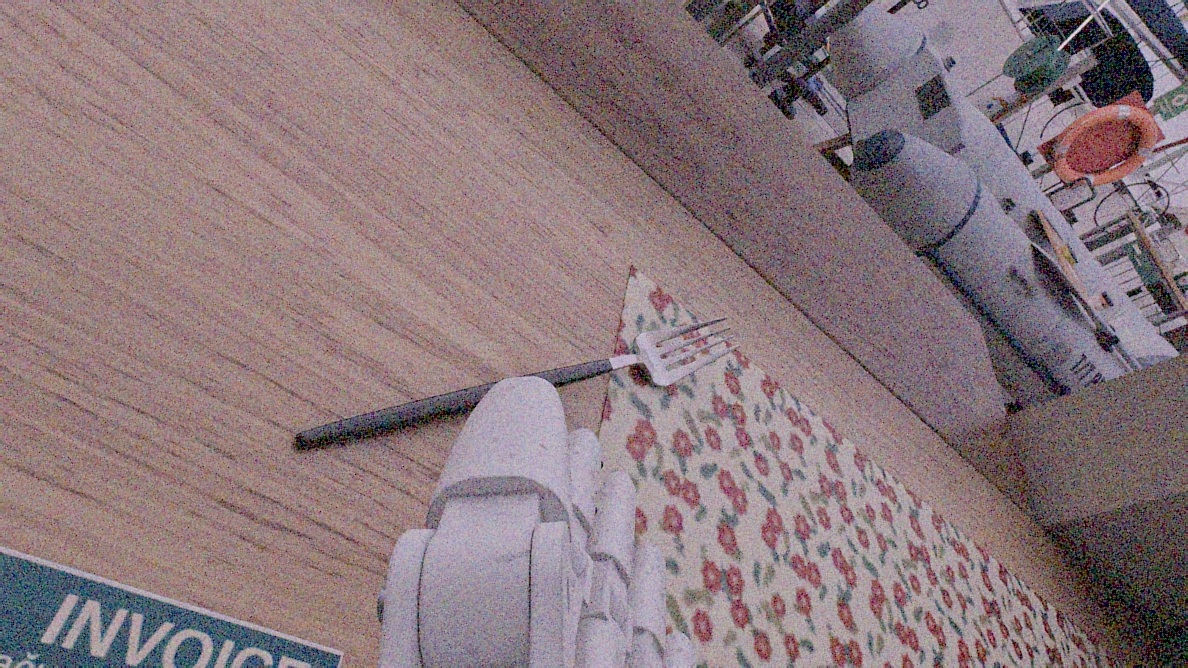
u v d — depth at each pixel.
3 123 0.182
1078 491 0.606
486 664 0.056
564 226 0.329
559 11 0.424
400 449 0.218
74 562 0.152
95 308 0.177
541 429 0.075
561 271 0.312
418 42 0.316
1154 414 0.595
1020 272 2.287
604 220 0.355
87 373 0.170
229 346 0.196
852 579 0.360
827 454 0.402
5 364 0.160
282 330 0.209
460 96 0.319
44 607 0.144
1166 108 5.227
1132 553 0.619
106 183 0.193
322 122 0.256
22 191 0.178
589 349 0.301
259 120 0.238
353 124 0.266
